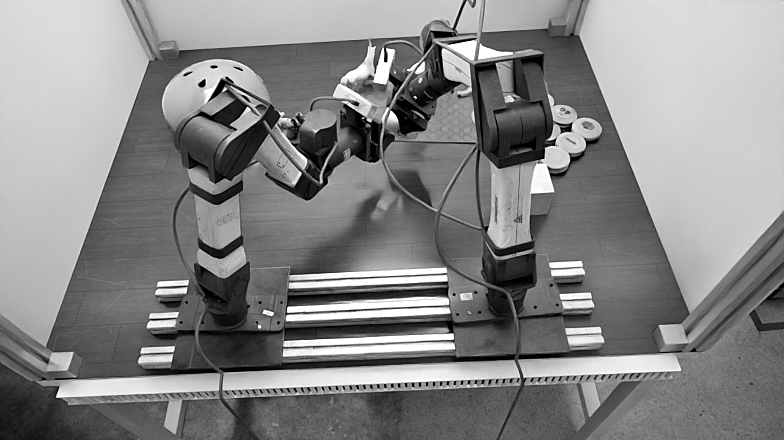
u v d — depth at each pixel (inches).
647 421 64.66
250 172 50.08
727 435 63.29
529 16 59.30
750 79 31.64
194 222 46.97
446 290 41.81
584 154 49.30
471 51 32.91
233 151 29.31
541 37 59.70
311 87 56.71
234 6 57.43
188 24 59.02
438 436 64.87
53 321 41.74
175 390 38.34
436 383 38.29
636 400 47.76
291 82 57.36
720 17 34.18
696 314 35.82
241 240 34.77
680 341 37.00
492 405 66.69
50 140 42.51
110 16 52.75
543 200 44.01
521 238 33.74
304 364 38.87
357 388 39.06
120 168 51.22
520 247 34.08
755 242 29.54
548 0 57.81
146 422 51.78
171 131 53.86
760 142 31.06
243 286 36.33
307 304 41.70
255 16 58.45
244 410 67.88
